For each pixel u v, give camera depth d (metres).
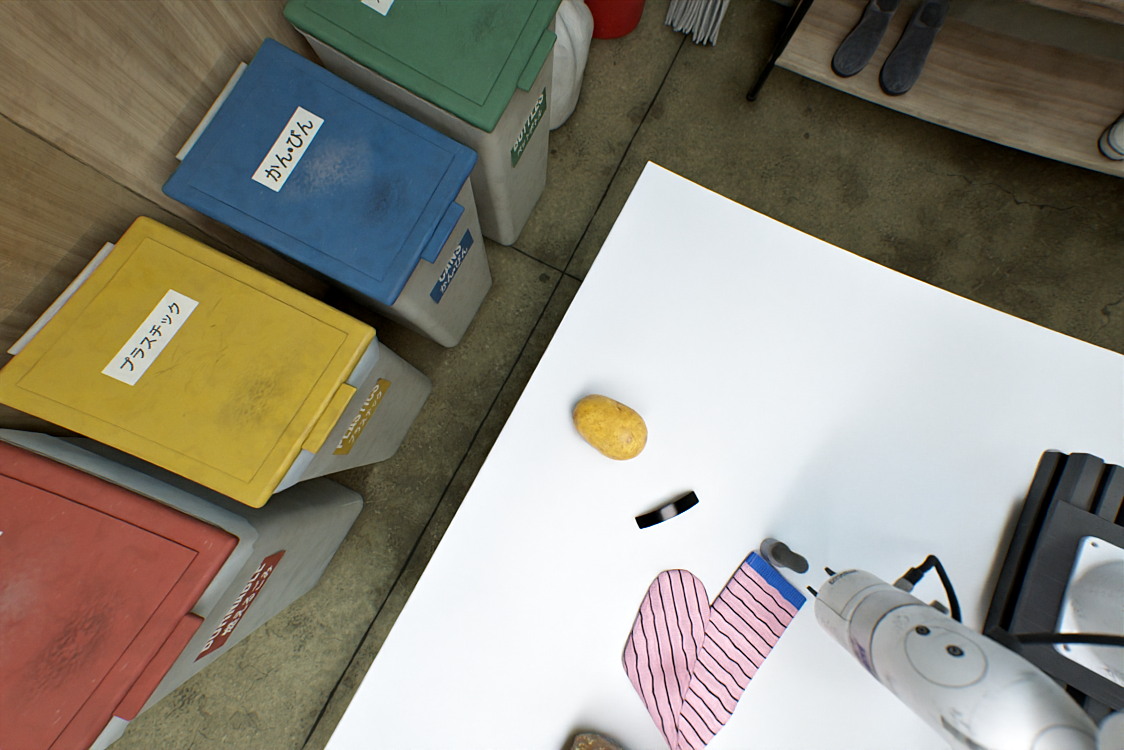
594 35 1.524
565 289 1.395
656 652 0.564
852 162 1.480
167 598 0.695
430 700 0.565
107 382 0.740
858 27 1.327
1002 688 0.333
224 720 1.197
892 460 0.624
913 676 0.364
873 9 1.321
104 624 0.687
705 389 0.634
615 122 1.490
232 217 0.790
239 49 0.862
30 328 0.759
